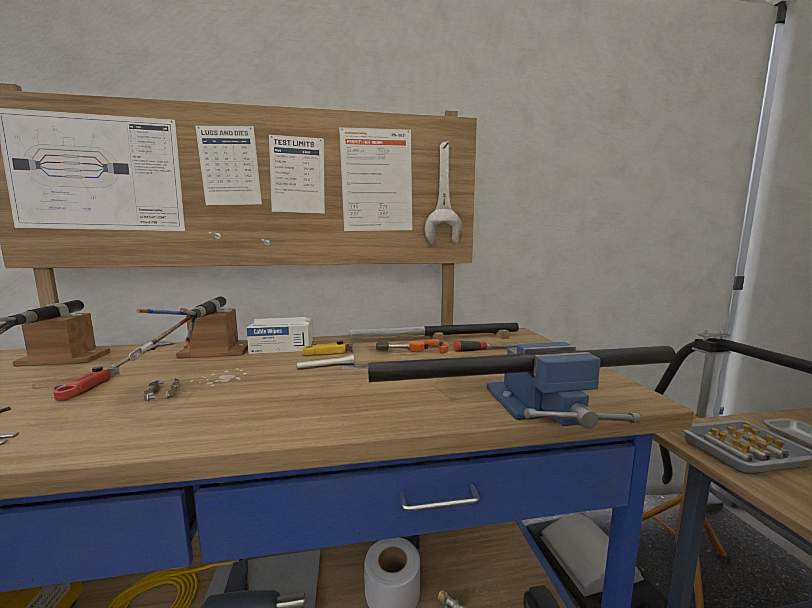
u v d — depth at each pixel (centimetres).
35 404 68.3
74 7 96.6
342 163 106.5
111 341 112.8
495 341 110.8
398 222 112.3
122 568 56.0
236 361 92.6
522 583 101.0
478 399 70.3
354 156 106.7
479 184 123.3
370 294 123.8
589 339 141.3
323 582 101.3
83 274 108.3
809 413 97.3
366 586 94.7
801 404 128.0
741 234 146.9
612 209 133.3
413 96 114.8
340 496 60.1
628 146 130.1
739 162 138.0
